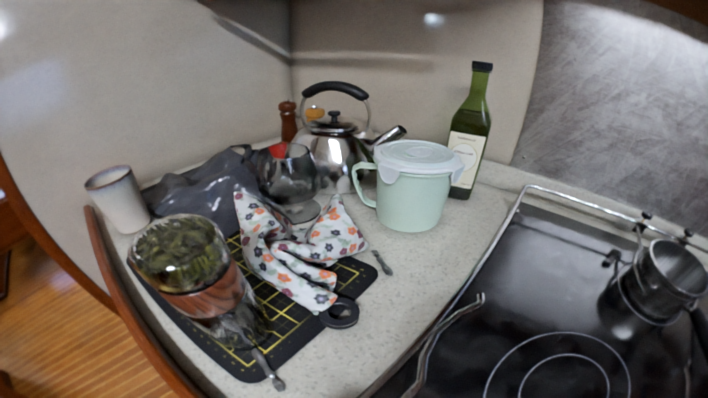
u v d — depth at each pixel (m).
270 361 0.208
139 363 0.730
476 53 0.415
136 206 0.350
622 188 0.373
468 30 0.394
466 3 0.359
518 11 0.320
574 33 0.288
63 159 0.335
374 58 0.537
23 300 0.735
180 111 0.516
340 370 0.208
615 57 0.269
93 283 0.451
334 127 0.460
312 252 0.276
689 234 0.258
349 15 0.498
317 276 0.265
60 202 0.353
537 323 0.243
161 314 0.240
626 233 0.387
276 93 0.700
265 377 0.191
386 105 0.593
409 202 0.360
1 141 0.194
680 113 0.239
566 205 0.452
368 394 0.144
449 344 0.230
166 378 0.147
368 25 0.492
